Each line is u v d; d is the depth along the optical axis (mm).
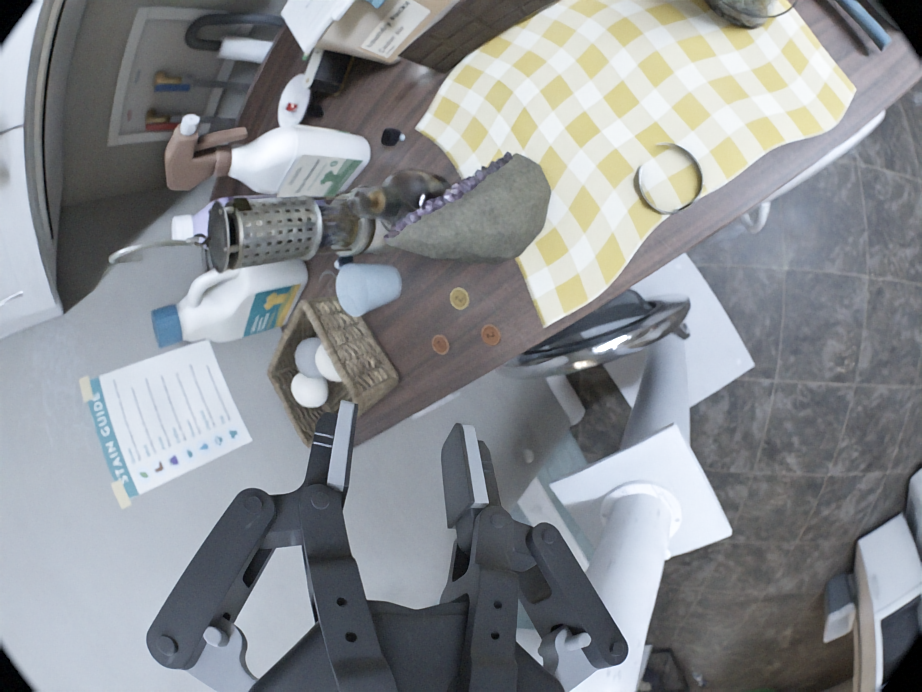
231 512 70
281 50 412
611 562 307
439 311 421
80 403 323
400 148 385
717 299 981
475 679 52
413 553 640
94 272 403
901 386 484
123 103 308
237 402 551
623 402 1292
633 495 404
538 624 91
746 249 869
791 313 812
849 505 673
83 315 368
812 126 133
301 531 81
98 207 429
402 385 496
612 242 285
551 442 1154
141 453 381
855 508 646
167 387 462
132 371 420
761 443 964
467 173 346
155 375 452
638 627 222
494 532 97
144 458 382
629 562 295
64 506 231
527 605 97
